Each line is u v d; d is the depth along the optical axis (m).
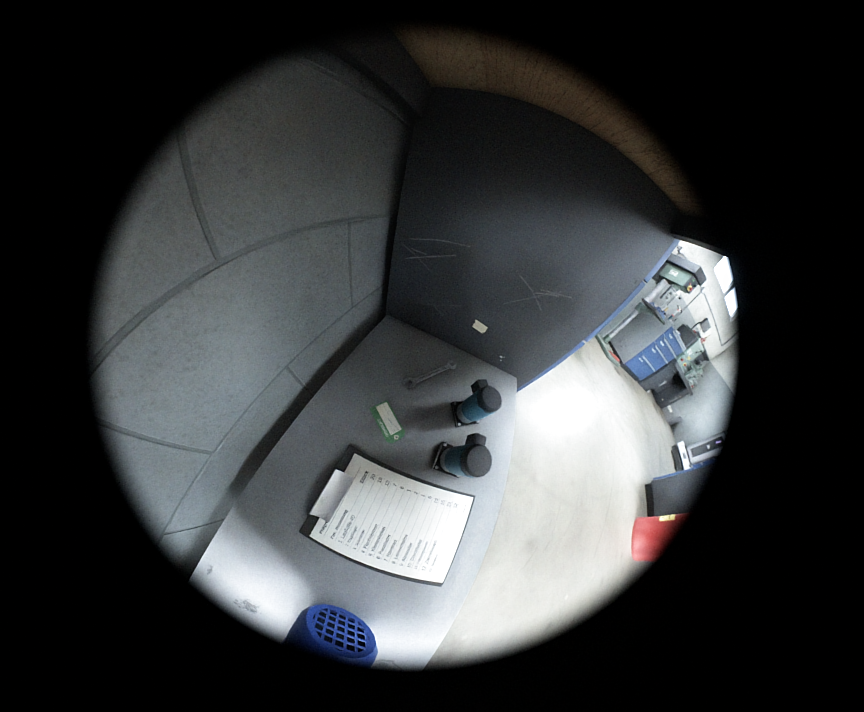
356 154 0.166
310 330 0.325
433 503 0.240
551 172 0.134
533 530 0.274
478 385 0.325
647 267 0.114
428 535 0.193
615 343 1.434
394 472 0.274
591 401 0.723
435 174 0.226
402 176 0.301
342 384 0.380
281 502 0.176
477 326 0.448
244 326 0.170
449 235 0.313
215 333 0.127
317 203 0.180
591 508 0.282
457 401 0.403
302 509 0.182
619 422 0.633
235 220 0.094
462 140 0.157
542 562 0.177
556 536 0.238
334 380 0.382
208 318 0.112
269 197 0.113
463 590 0.105
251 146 0.052
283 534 0.134
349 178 0.194
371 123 0.132
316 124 0.083
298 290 0.246
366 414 0.347
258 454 0.256
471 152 0.170
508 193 0.200
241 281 0.140
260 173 0.083
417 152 0.200
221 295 0.120
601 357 1.201
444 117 0.130
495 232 0.265
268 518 0.144
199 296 0.093
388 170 0.251
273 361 0.252
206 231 0.071
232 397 0.175
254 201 0.100
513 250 0.272
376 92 0.082
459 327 0.481
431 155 0.198
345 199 0.221
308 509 0.186
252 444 0.234
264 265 0.162
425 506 0.234
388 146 0.199
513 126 0.104
